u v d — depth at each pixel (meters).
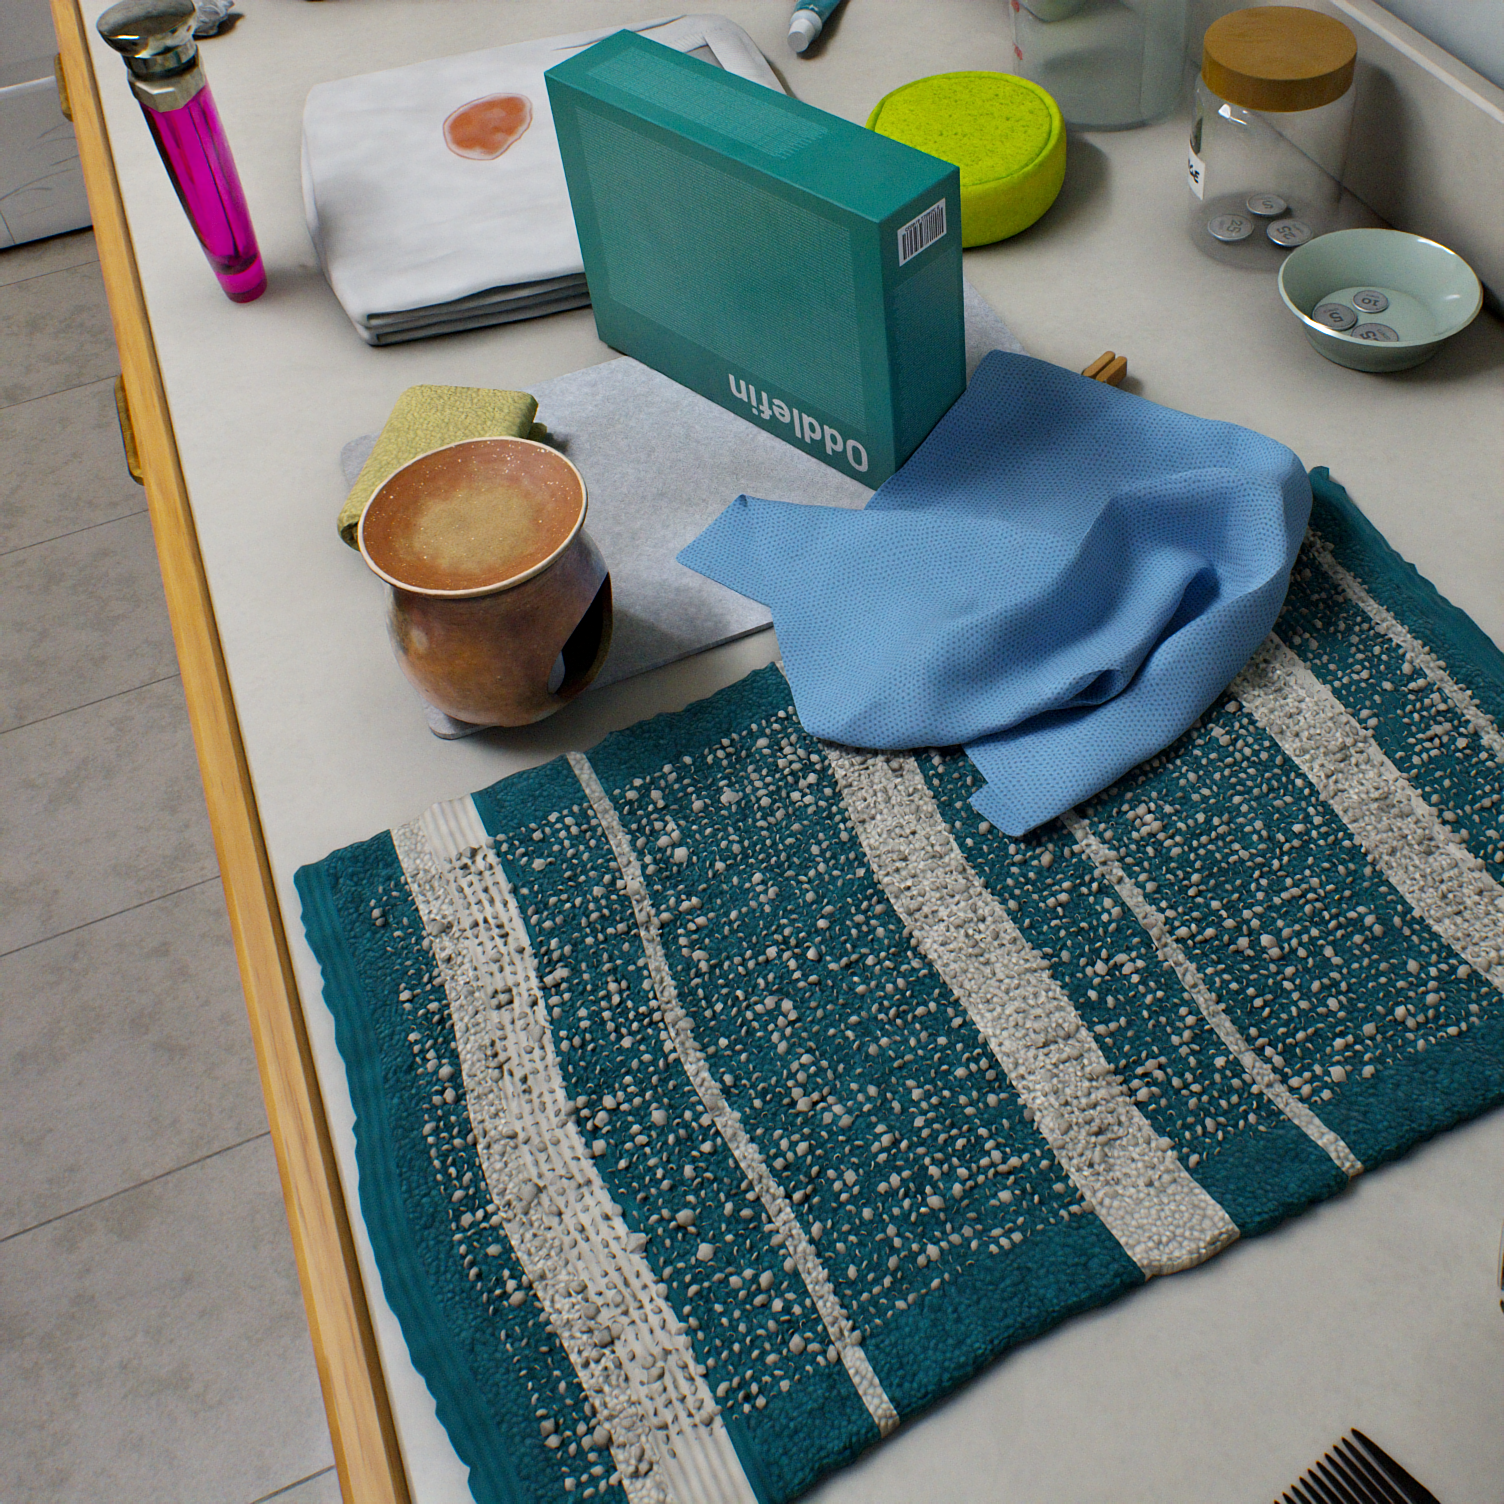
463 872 0.648
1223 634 0.684
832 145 0.725
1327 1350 0.515
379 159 0.975
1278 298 0.888
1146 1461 0.495
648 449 0.822
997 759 0.667
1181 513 0.719
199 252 0.969
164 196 1.014
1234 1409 0.504
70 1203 1.530
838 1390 0.508
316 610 0.760
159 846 1.809
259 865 0.662
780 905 0.633
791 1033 0.594
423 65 1.054
